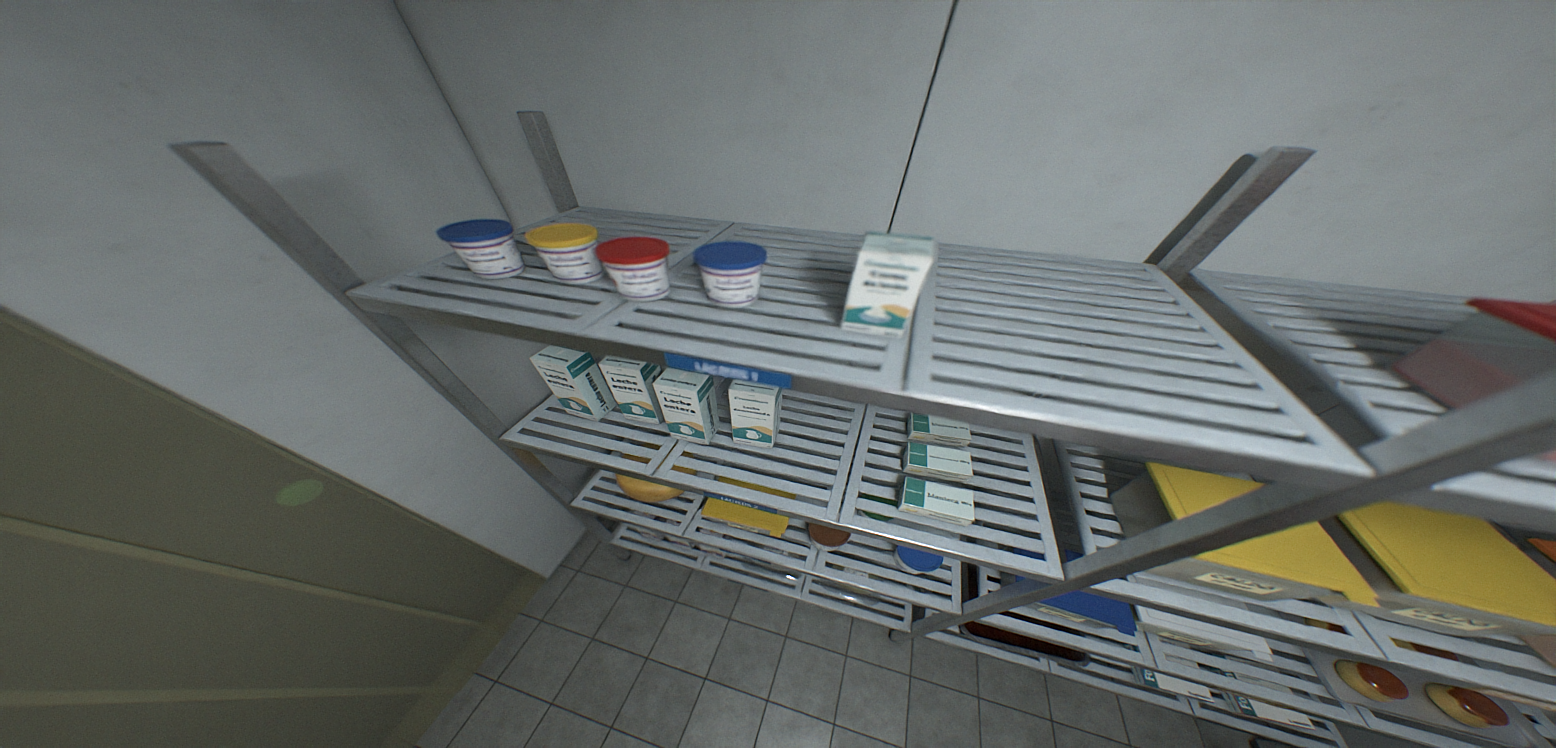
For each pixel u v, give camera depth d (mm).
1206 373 379
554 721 1179
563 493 1032
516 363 1065
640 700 1221
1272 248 572
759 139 644
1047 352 406
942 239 690
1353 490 301
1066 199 593
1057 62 484
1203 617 546
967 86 524
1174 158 524
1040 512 662
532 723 1175
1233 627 545
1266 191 476
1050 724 1190
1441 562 492
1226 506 385
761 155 662
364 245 686
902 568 926
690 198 759
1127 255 631
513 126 742
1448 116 435
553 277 527
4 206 403
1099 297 504
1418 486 282
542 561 1437
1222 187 534
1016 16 463
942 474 698
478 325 460
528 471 907
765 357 388
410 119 694
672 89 621
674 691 1240
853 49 526
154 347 514
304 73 564
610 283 515
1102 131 522
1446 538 518
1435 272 543
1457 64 407
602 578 1509
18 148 401
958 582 918
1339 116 456
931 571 938
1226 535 388
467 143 791
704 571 1288
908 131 580
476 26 626
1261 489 359
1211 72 457
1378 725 726
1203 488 575
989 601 772
